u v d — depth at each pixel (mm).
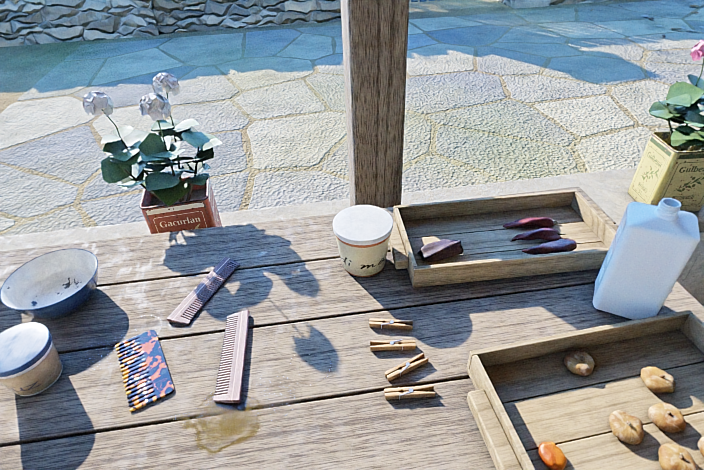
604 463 554
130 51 4878
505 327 737
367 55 886
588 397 624
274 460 581
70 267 860
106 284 856
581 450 568
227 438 607
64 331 767
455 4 6058
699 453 559
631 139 2863
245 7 5354
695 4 5536
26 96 3906
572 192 960
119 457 592
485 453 578
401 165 1054
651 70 3811
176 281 854
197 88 3897
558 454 554
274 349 720
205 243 941
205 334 757
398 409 630
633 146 2790
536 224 919
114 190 2620
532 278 823
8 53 5017
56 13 5112
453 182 2543
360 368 686
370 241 771
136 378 687
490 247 883
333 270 861
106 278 868
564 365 666
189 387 671
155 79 970
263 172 2721
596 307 756
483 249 879
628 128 2991
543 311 760
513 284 813
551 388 637
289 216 1280
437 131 3062
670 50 4203
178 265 889
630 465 551
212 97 3714
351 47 875
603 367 661
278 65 4305
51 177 2775
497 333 728
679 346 684
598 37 4618
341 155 2846
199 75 4167
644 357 672
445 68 4051
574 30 4848
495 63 4106
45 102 3779
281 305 794
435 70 4019
